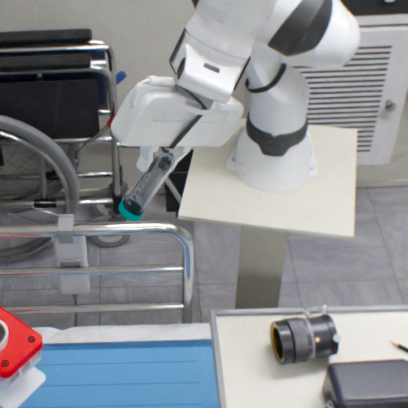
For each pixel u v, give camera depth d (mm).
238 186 1778
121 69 2651
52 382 1648
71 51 2425
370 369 1233
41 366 1676
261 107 1651
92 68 2340
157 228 1609
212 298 2641
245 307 2048
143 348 1695
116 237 2786
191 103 1096
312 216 1702
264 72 1595
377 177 2947
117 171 2594
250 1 1008
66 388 1636
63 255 1698
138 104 1048
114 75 2513
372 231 2814
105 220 2733
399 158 2803
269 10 1030
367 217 2862
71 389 1634
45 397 1624
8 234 1621
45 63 2318
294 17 1088
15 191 3003
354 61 2341
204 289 2669
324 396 1268
